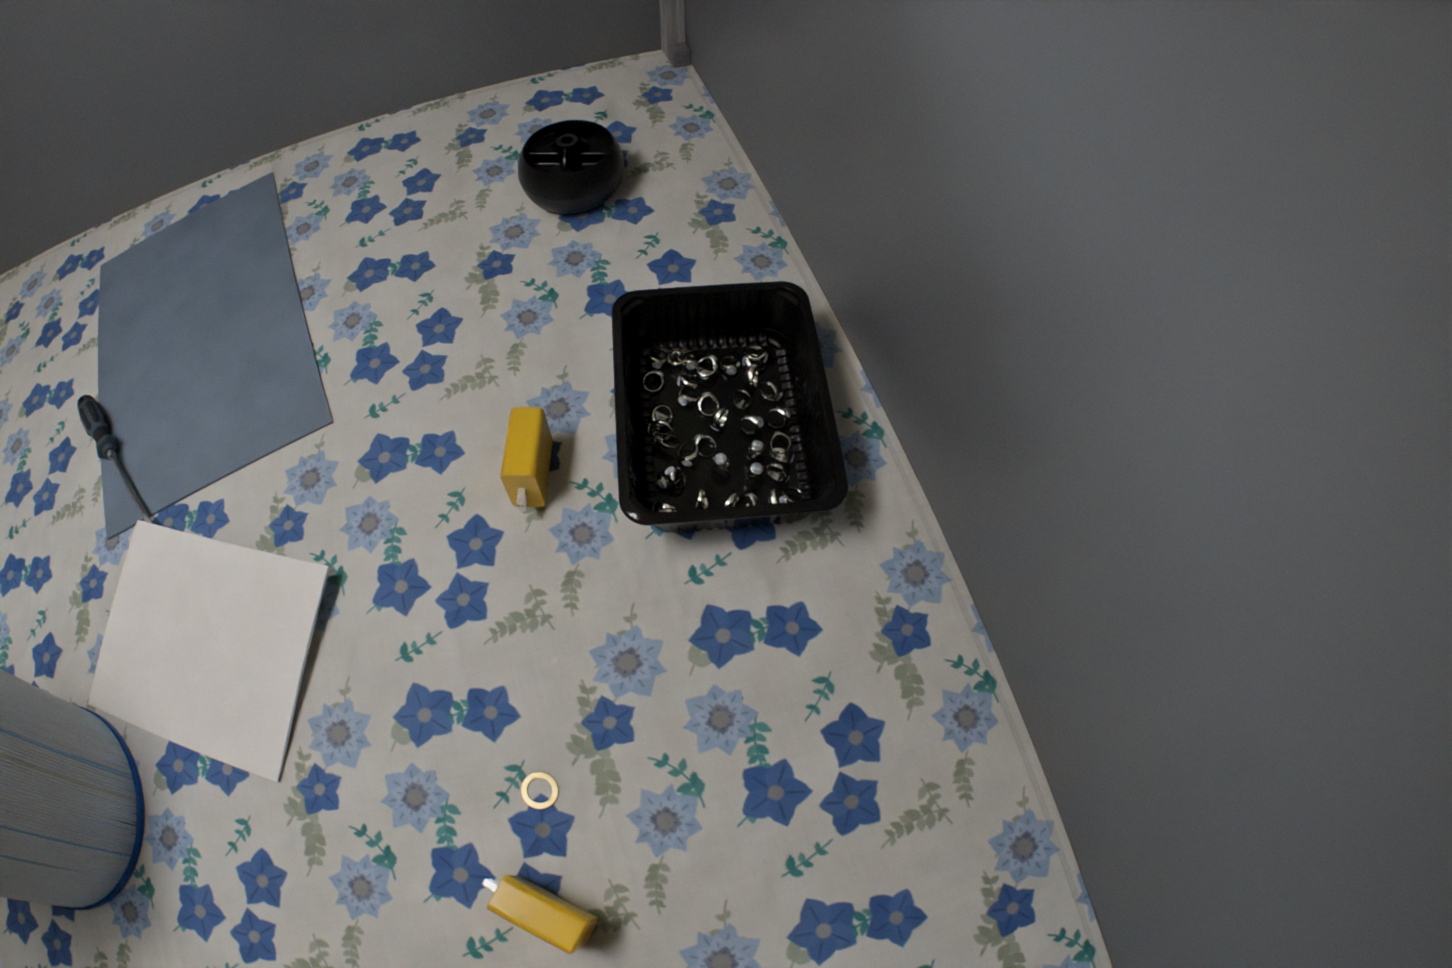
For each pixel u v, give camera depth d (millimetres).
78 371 841
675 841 591
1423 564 217
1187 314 340
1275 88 234
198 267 910
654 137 994
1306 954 286
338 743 628
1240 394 316
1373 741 250
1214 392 335
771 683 654
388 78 1002
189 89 879
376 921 553
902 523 723
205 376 819
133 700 630
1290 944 301
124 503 739
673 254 887
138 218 983
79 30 716
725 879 576
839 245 772
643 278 870
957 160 511
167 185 993
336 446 773
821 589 694
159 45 800
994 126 453
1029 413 520
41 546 717
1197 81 277
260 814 592
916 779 610
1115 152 353
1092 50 338
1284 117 236
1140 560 429
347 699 647
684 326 807
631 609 688
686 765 622
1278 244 266
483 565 709
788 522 710
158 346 846
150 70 824
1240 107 258
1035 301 475
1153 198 338
